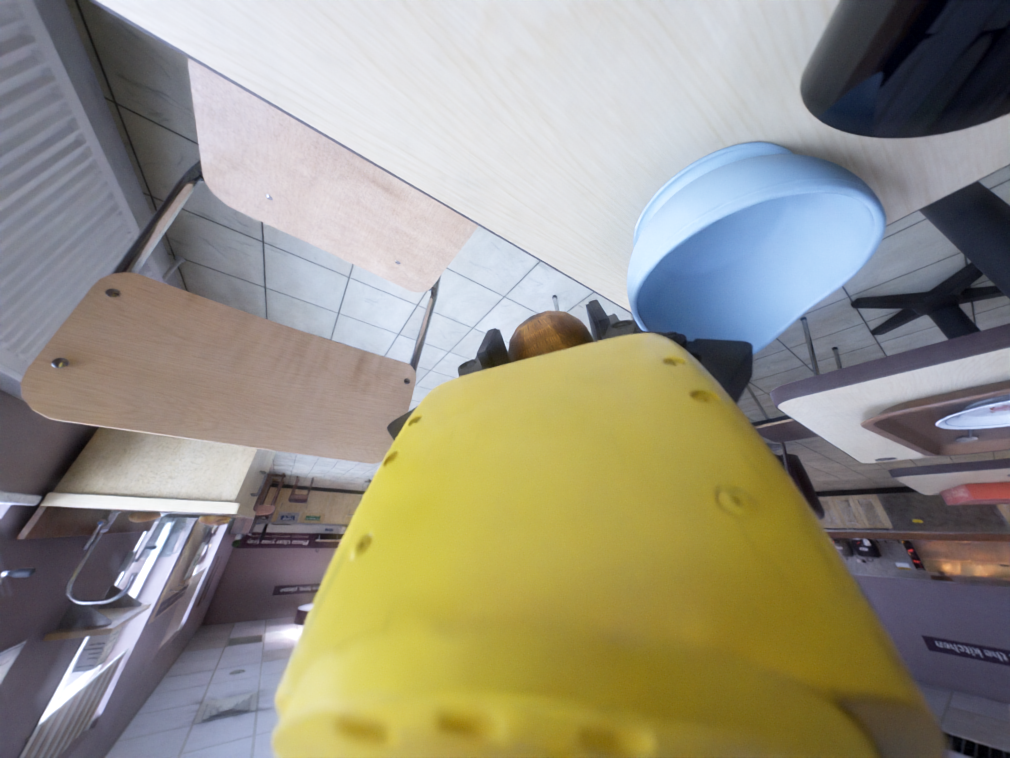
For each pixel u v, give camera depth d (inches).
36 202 24.62
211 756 117.39
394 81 5.74
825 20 4.92
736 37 5.11
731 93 5.76
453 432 3.22
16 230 23.69
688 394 2.69
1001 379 15.30
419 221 21.05
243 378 18.37
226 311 18.52
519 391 3.55
